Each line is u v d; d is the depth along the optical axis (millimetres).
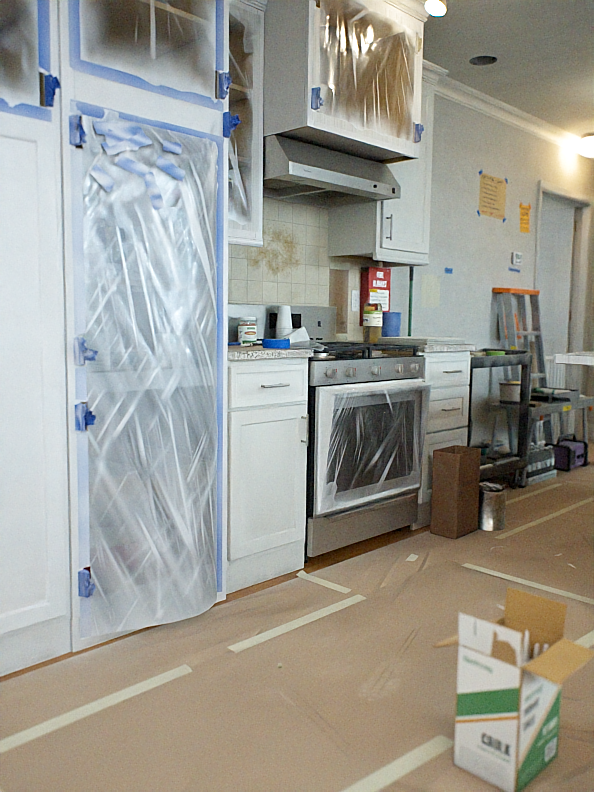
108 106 2078
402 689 1967
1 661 2007
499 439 5254
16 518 1977
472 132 4637
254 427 2632
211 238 2332
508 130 4959
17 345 1936
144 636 2268
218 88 2364
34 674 2018
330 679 2016
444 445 3569
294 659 2132
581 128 5339
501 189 4959
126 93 2115
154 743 1702
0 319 1897
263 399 2642
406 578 2815
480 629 1554
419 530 3465
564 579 2828
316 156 3011
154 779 1569
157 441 2222
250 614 2448
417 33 3206
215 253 2376
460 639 1597
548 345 6343
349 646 2222
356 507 3082
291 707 1868
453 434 3607
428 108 3687
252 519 2658
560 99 4651
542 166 5360
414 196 3668
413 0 3109
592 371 6244
